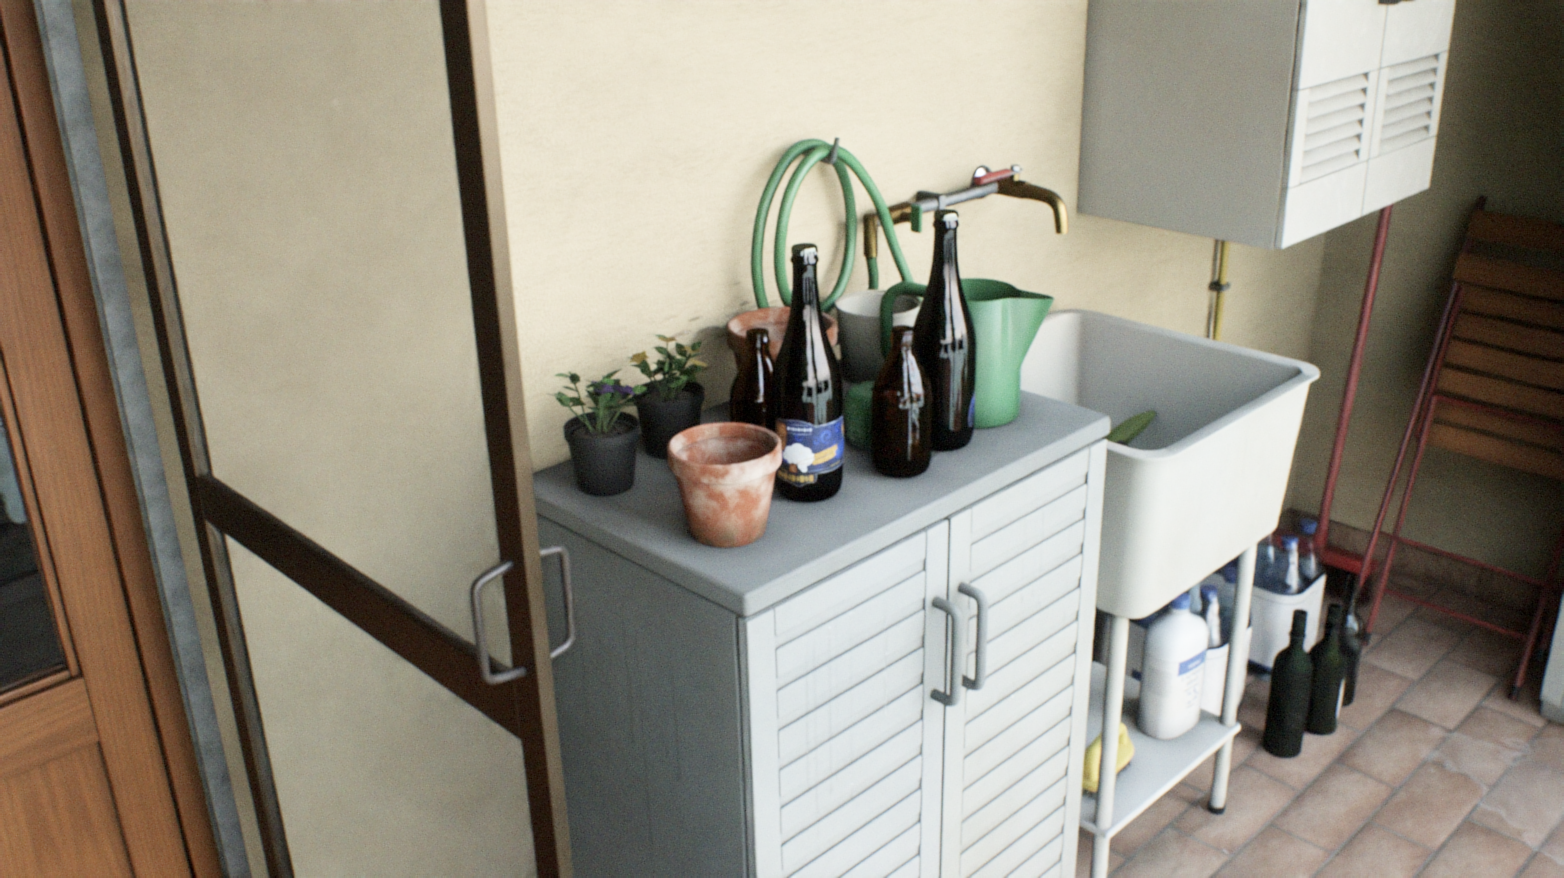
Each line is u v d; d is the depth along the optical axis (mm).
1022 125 2307
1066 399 2520
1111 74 2348
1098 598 2059
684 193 1840
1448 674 2915
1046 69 2313
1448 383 2933
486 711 1123
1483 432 3078
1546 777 2589
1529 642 2786
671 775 1676
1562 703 2700
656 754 1686
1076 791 2109
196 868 1827
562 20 1640
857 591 1600
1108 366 2459
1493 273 2877
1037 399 1943
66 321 1540
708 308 1924
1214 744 2408
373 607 1223
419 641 1175
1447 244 3016
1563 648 2668
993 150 2270
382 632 1225
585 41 1670
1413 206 3046
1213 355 2308
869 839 1751
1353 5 2179
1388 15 2275
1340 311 3237
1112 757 2159
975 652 1751
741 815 1595
